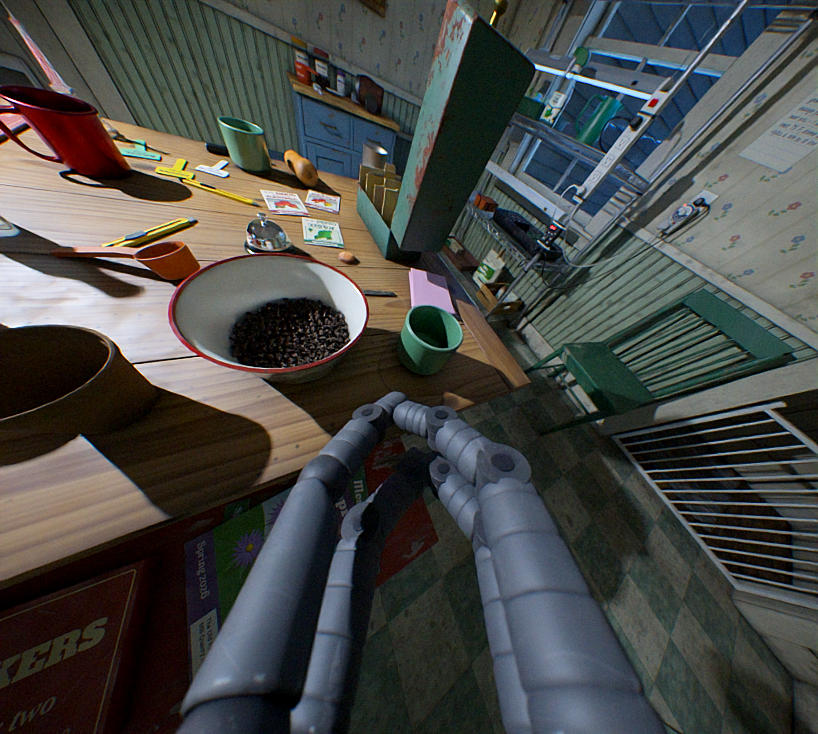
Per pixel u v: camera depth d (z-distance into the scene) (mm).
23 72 1000
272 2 1078
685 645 864
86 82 1058
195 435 194
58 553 138
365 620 64
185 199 378
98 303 233
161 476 173
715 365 957
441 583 738
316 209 505
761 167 789
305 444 218
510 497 55
